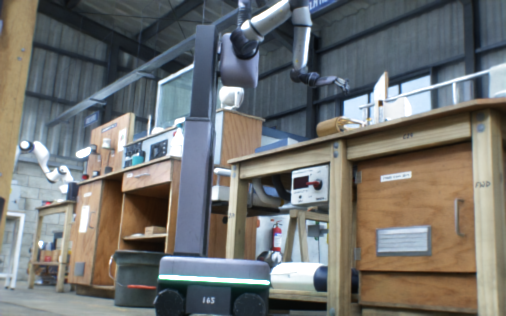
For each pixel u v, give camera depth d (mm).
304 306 3121
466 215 1964
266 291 2233
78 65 11939
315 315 3282
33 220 10750
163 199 4275
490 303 1797
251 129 3988
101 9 12069
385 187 2273
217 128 3879
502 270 1822
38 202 10854
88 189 4626
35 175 10894
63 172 5416
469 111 1972
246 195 2992
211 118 2484
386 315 2208
